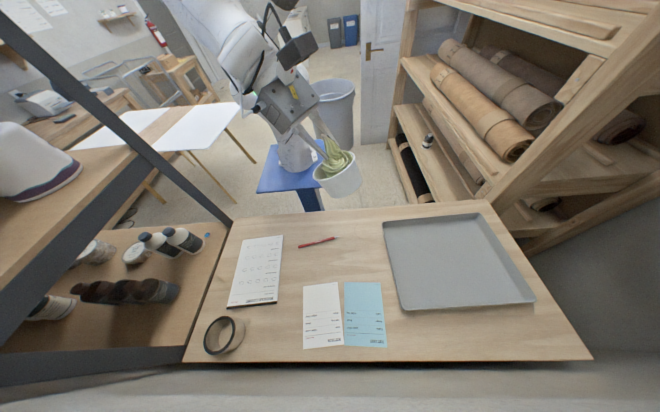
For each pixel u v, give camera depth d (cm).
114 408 22.1
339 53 488.2
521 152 67.2
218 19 24.8
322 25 506.5
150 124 170.9
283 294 54.3
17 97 174.9
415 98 192.5
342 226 66.0
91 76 228.9
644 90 36.2
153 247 58.3
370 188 190.8
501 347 41.9
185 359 47.5
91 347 51.7
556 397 23.3
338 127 198.2
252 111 28.2
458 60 115.0
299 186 76.5
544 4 57.7
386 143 233.1
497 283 49.4
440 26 148.0
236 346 46.9
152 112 188.4
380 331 46.2
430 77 116.1
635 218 71.6
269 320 50.6
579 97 39.6
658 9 29.1
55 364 28.3
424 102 165.3
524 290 46.2
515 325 44.0
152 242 58.2
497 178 66.1
